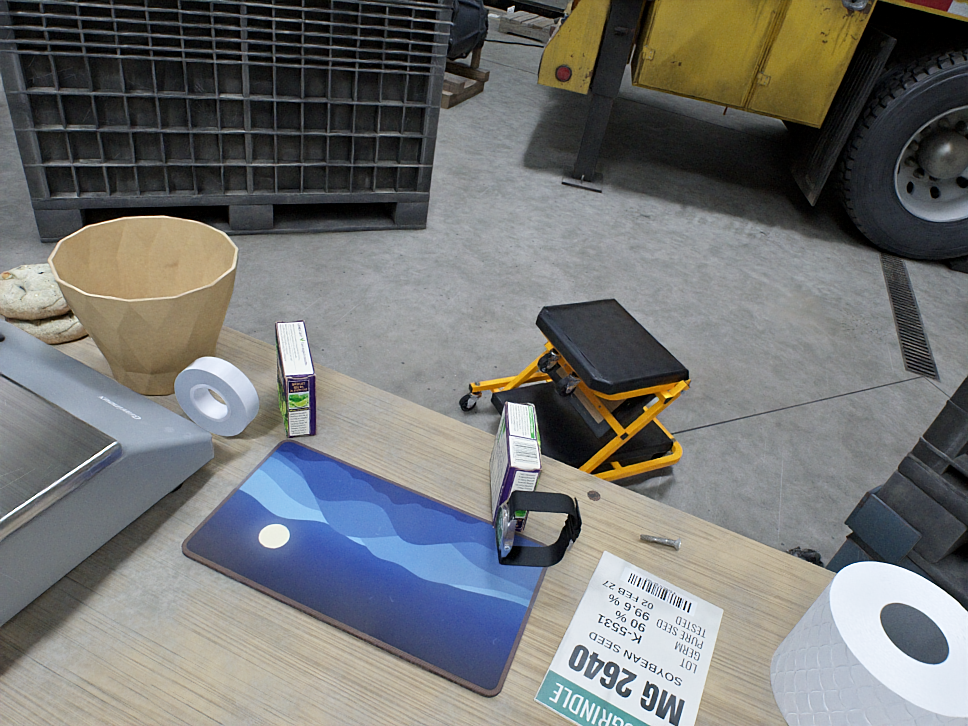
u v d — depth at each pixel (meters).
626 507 0.611
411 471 0.602
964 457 1.082
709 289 2.868
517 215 3.140
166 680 0.422
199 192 2.426
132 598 0.462
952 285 3.389
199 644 0.445
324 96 2.409
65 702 0.401
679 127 4.884
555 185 3.529
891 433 2.246
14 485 0.395
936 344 2.829
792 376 2.426
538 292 2.597
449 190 3.240
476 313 2.402
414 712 0.434
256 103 2.334
